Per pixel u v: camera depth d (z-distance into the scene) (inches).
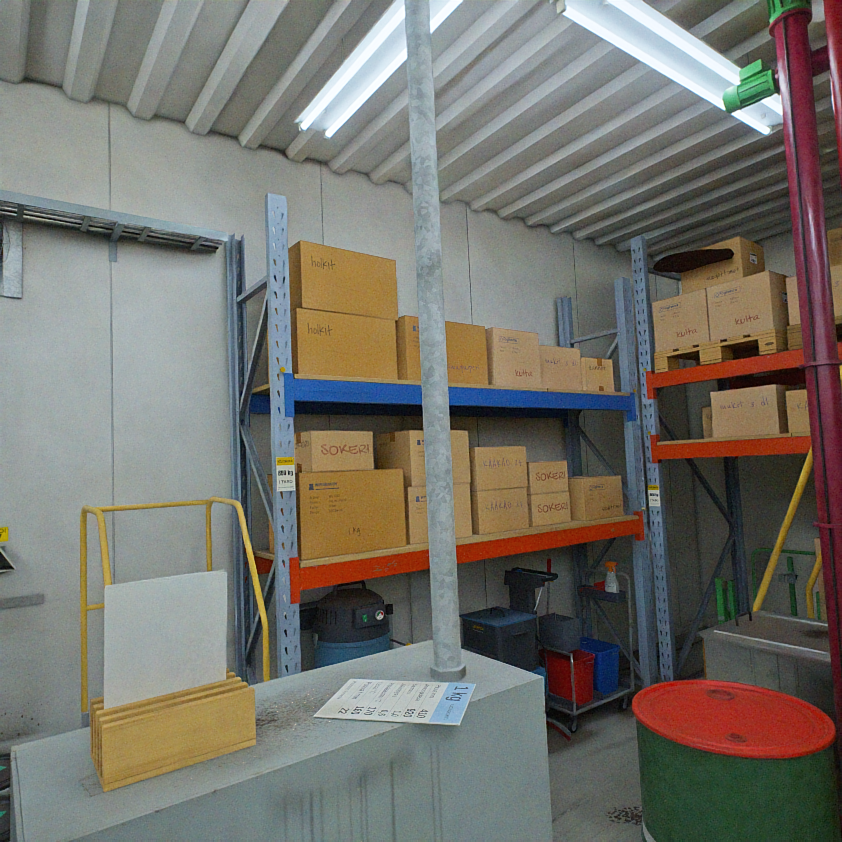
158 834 17.55
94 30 96.27
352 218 147.69
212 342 125.25
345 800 21.03
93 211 105.84
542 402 144.34
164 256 121.05
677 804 71.29
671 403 221.64
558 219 184.71
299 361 111.31
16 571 102.65
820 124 137.29
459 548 126.08
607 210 175.34
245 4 94.62
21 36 97.36
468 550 127.44
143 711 20.16
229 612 122.78
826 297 83.82
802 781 66.66
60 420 108.23
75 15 95.22
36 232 108.44
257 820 19.23
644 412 167.89
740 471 211.54
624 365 166.80
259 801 19.31
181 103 118.95
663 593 162.99
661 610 163.47
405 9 29.64
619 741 144.16
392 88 117.24
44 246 108.99
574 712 148.76
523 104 122.95
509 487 141.04
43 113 110.63
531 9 98.38
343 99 102.47
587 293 198.40
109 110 117.45
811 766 67.18
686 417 226.69
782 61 87.76
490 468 138.31
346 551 113.08
